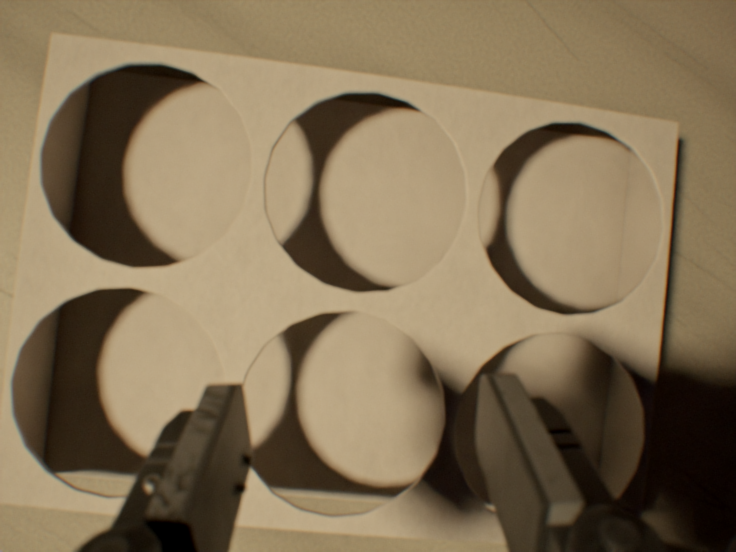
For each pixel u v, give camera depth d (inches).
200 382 7.08
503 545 7.47
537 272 7.53
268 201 7.22
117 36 7.15
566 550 2.64
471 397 7.41
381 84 6.36
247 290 6.16
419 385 7.34
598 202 7.64
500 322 6.42
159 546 2.56
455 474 6.33
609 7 7.80
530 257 7.53
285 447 7.16
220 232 7.15
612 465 7.21
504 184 7.52
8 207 6.97
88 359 6.96
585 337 6.51
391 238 7.36
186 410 3.94
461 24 7.59
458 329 6.37
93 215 7.01
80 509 5.93
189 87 7.16
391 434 7.29
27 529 6.90
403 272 7.36
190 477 3.06
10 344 5.91
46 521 6.92
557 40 7.71
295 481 7.16
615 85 7.78
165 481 3.03
